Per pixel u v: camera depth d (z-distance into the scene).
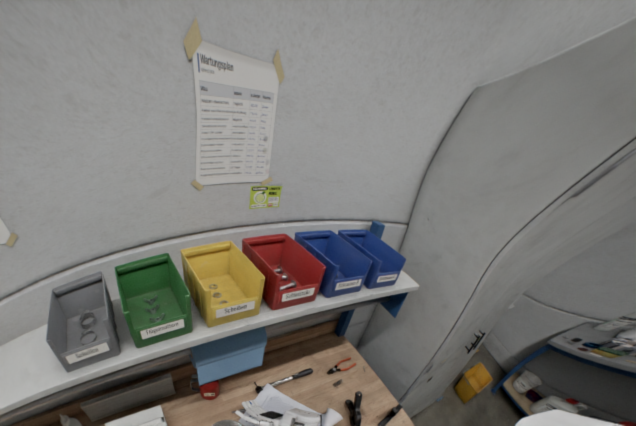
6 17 0.328
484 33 0.575
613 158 0.530
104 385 1.033
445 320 1.028
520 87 0.593
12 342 0.610
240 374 1.212
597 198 0.629
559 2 0.625
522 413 2.259
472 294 0.845
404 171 0.754
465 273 0.831
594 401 2.032
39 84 0.352
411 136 0.654
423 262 1.022
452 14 0.521
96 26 0.343
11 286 0.558
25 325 0.672
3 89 0.348
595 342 1.727
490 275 0.740
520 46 0.639
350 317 1.285
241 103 0.455
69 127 0.385
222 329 0.656
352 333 1.543
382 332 1.443
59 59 0.347
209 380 0.875
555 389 2.179
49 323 0.507
